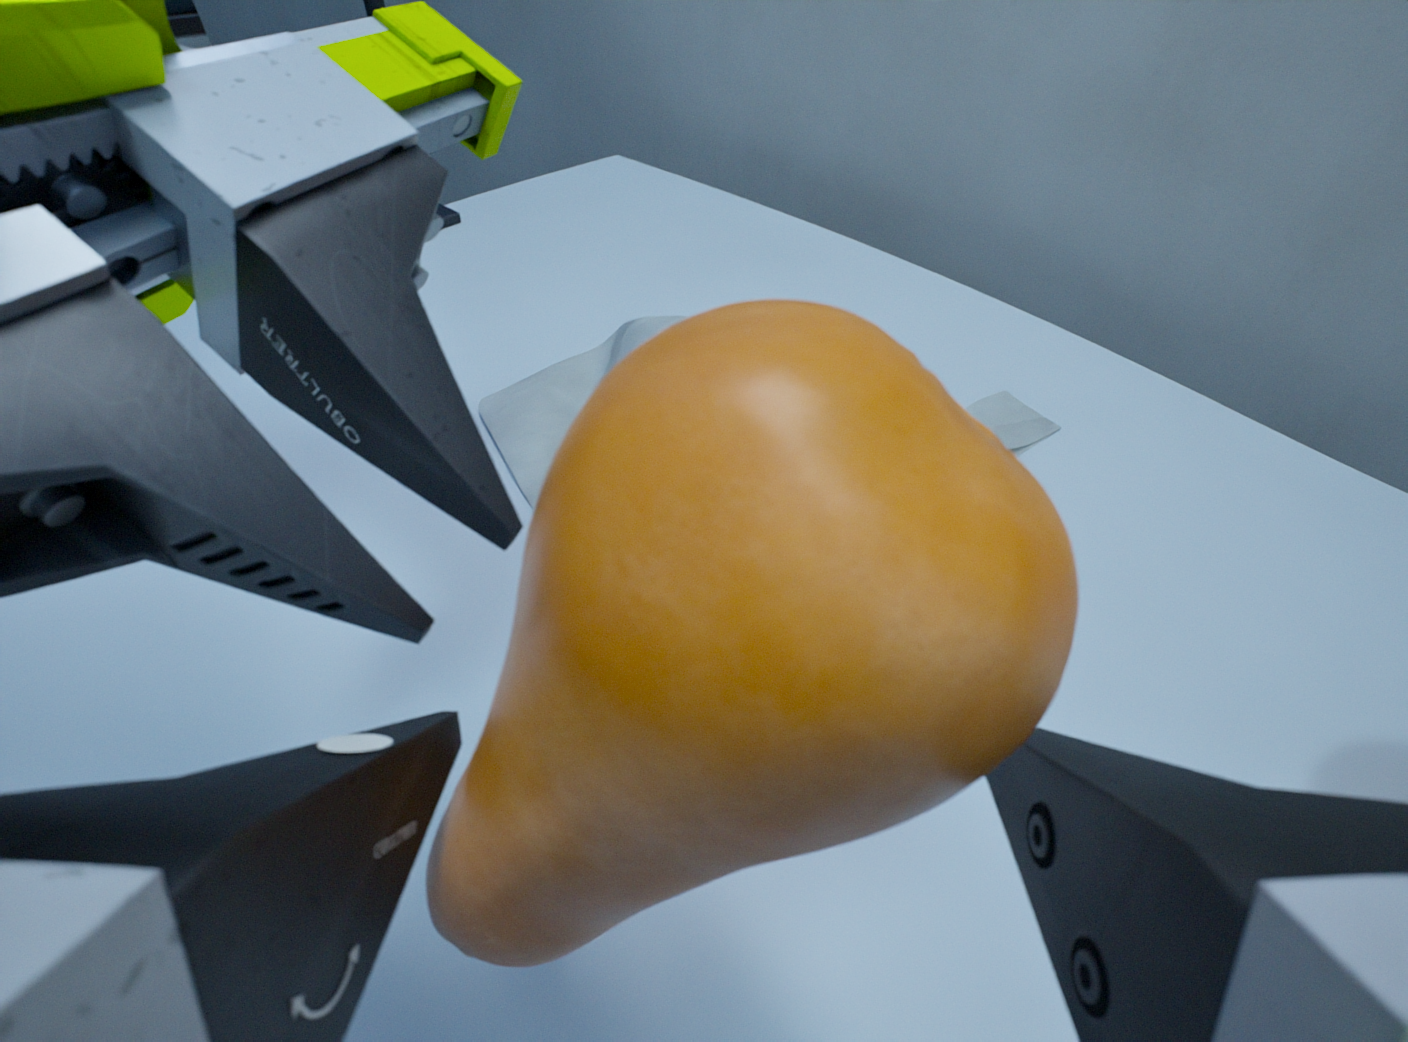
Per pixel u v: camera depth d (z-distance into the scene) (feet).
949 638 0.194
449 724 0.343
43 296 0.240
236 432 0.277
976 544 0.203
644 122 3.145
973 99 2.032
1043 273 2.166
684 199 2.480
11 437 0.223
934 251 2.427
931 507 0.204
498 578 1.201
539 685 0.250
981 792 0.930
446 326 1.821
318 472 1.397
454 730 0.349
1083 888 0.232
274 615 1.130
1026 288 2.238
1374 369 1.574
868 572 0.194
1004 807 0.312
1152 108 1.689
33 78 0.257
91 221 0.307
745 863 0.261
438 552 1.242
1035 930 0.794
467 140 0.526
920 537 0.198
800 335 0.228
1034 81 1.871
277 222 0.311
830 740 0.199
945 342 1.778
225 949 0.170
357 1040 0.698
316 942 0.213
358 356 0.322
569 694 0.236
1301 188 1.525
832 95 2.385
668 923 0.809
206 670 1.045
